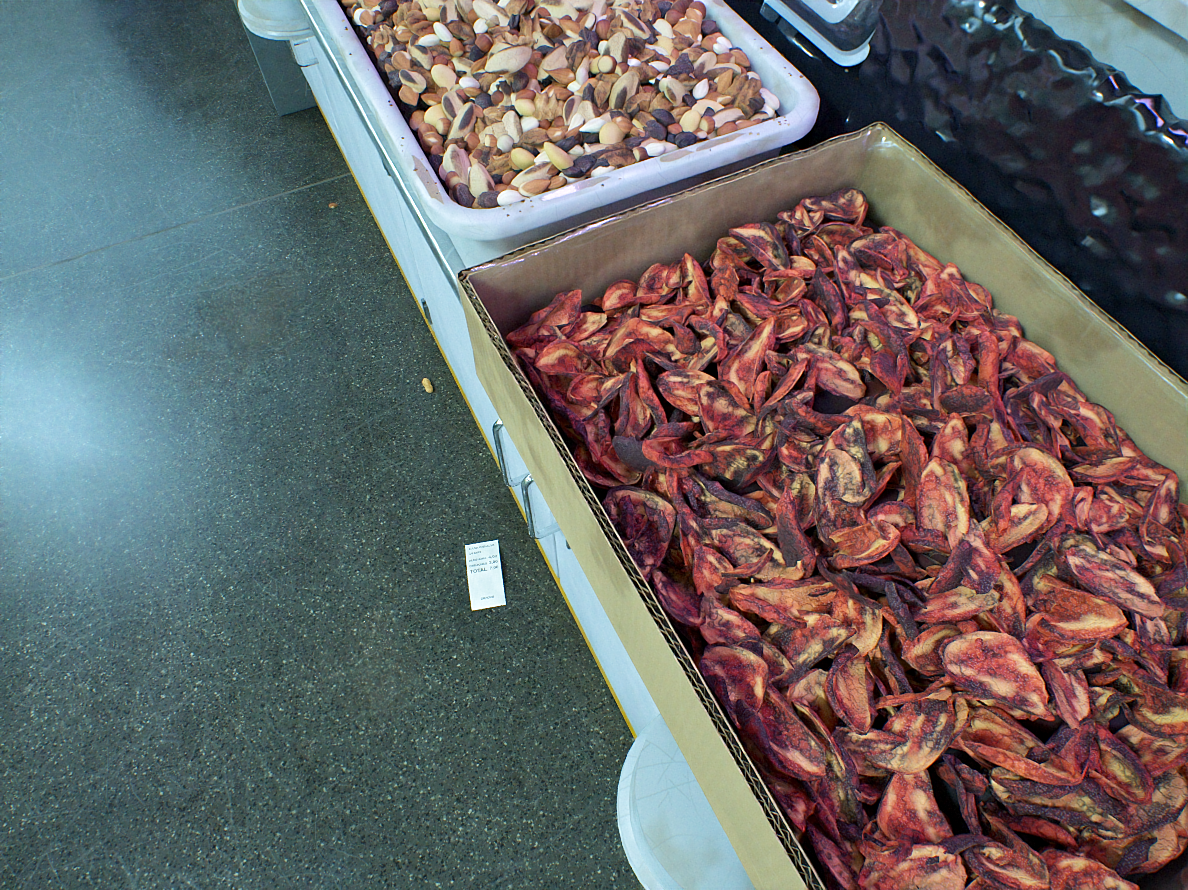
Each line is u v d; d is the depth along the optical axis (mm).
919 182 531
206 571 1329
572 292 502
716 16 625
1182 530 418
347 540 1360
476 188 521
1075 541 375
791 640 384
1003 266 495
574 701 1209
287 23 936
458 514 1387
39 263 1732
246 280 1701
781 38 648
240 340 1608
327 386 1543
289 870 1085
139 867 1088
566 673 1233
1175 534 399
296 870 1085
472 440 1472
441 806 1129
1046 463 394
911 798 344
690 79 568
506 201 512
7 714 1202
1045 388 454
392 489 1415
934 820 342
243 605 1296
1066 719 344
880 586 369
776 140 545
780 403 422
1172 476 413
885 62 554
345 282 1697
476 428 1487
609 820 1118
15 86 2096
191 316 1645
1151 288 436
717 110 565
